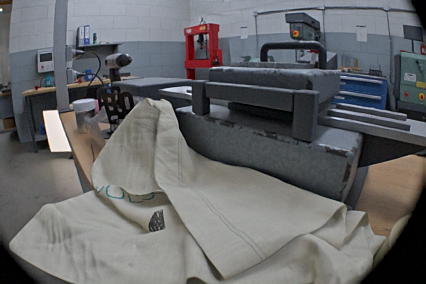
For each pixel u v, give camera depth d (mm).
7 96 2647
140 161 322
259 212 188
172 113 338
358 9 1927
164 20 4096
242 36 3517
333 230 143
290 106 217
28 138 2700
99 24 3266
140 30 3805
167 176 278
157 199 246
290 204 191
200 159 330
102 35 3346
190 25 4499
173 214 205
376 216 174
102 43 3098
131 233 204
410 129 162
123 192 261
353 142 185
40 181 1652
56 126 2196
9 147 2380
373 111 239
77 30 2973
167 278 133
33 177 1698
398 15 1481
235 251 137
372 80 1557
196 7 4253
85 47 3139
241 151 276
